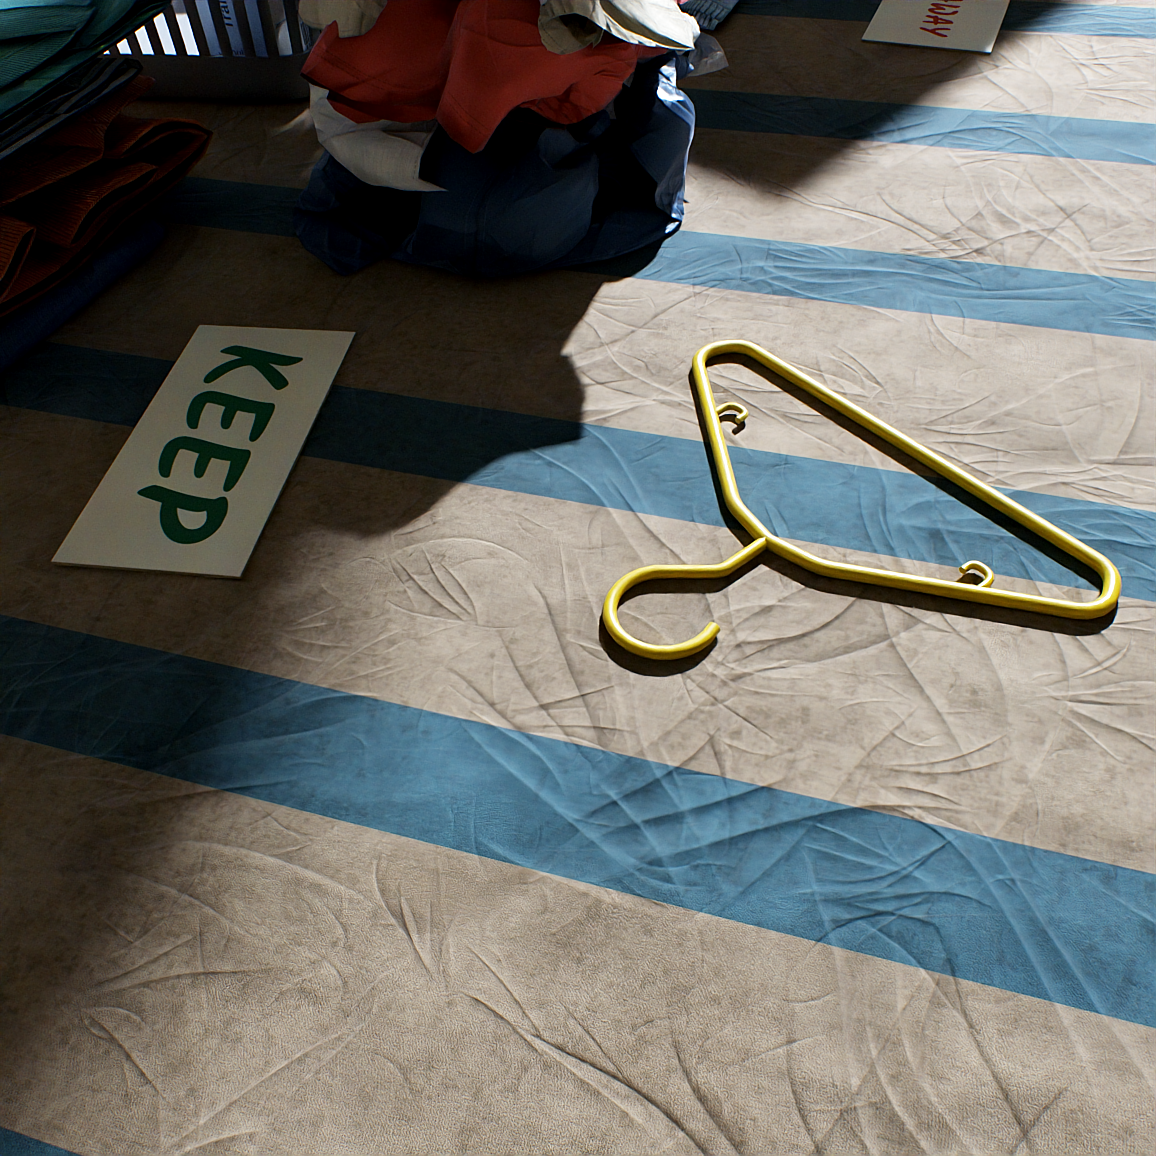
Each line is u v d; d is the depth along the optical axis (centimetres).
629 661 52.9
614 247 75.0
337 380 68.5
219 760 50.6
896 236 75.3
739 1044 41.0
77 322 74.5
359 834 47.7
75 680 54.2
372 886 46.0
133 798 49.5
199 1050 42.0
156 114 94.1
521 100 64.3
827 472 60.6
